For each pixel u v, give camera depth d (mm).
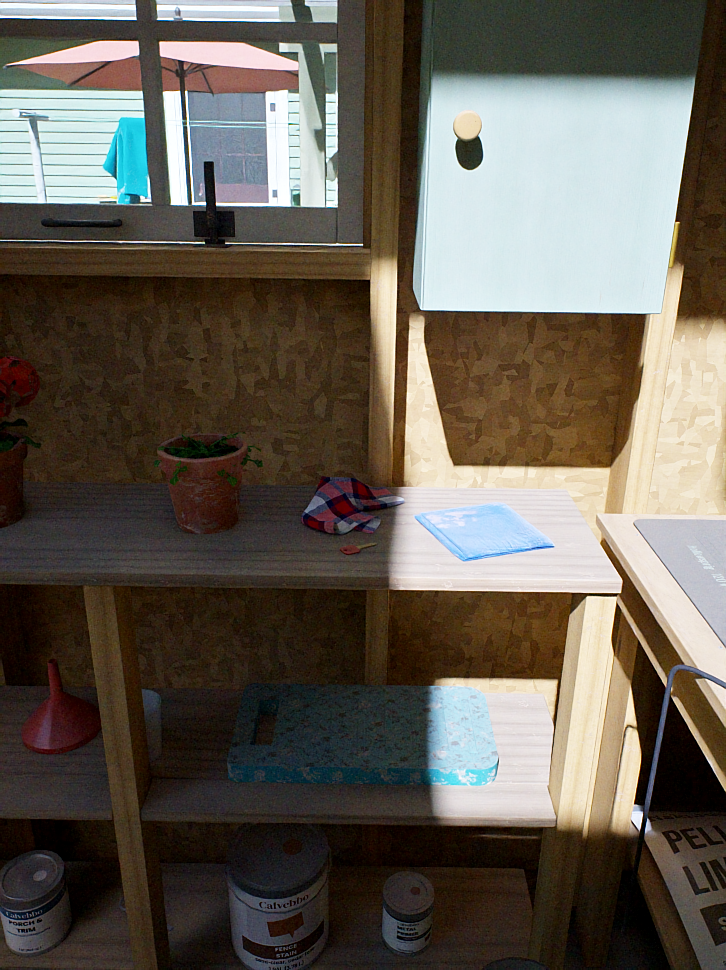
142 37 1076
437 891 1465
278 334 1237
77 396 1276
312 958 1325
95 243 1178
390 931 1337
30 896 1299
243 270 1116
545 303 928
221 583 961
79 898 1441
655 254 907
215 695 1353
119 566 972
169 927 1386
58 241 1205
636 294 924
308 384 1266
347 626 1428
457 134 837
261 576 957
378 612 1315
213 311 1225
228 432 1296
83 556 996
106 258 1111
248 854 1305
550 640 1436
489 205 889
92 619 994
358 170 1136
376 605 1311
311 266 1113
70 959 1329
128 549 1016
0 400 1060
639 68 838
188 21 1069
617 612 1312
